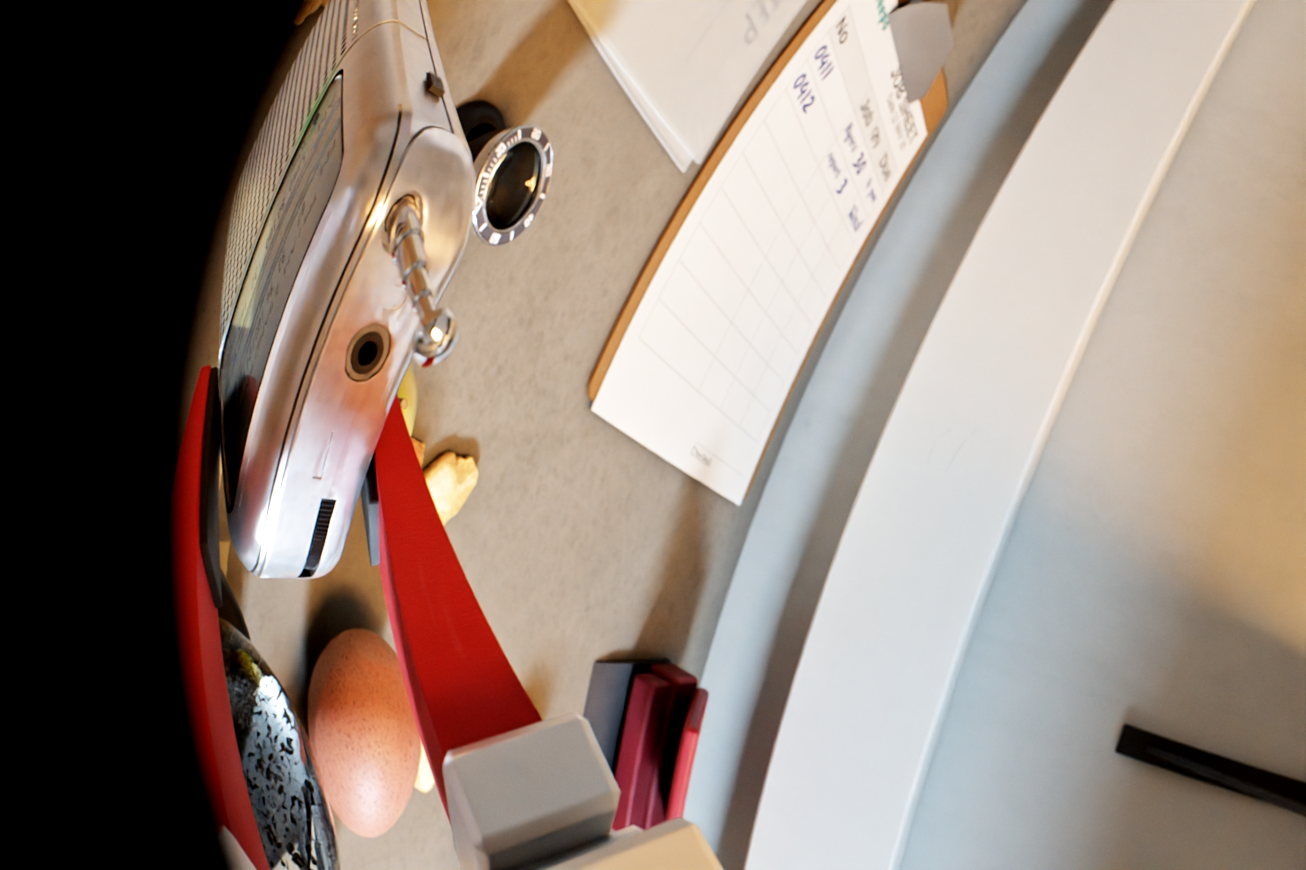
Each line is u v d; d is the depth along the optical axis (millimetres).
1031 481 605
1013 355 579
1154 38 635
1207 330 640
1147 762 582
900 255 614
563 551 334
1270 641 613
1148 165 616
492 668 70
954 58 585
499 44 166
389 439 69
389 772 157
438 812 237
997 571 592
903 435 560
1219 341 640
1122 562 606
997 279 586
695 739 391
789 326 514
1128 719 590
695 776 531
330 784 134
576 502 337
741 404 485
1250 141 671
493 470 261
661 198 324
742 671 550
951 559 553
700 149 334
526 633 311
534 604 315
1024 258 591
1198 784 591
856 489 584
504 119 191
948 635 546
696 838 72
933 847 555
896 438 559
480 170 162
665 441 406
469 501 247
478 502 254
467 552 252
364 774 145
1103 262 599
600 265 297
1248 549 620
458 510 240
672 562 459
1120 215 606
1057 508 605
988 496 563
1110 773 583
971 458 565
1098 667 593
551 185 239
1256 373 641
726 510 517
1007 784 571
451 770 56
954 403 568
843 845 512
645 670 445
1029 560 596
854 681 531
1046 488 606
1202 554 615
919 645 542
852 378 595
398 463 70
